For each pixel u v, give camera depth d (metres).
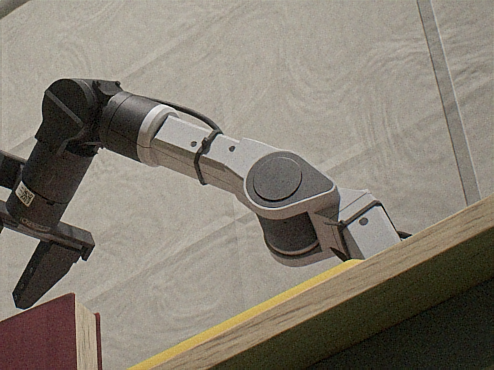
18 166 1.535
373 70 1.806
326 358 0.731
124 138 1.401
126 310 1.899
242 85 1.958
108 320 1.912
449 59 1.729
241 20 2.024
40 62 2.307
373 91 1.789
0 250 2.142
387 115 1.754
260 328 0.725
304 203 1.256
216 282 1.813
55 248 1.501
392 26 1.820
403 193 1.679
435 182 1.654
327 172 1.776
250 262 1.790
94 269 1.980
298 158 1.284
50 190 1.460
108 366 1.870
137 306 1.888
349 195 1.266
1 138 2.278
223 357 0.732
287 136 1.853
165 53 2.103
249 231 1.817
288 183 1.269
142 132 1.388
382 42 1.819
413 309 0.703
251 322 0.731
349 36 1.864
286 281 1.735
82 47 2.250
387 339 0.710
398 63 1.783
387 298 0.695
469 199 1.609
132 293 1.907
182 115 2.012
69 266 1.522
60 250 1.503
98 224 2.020
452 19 1.756
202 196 1.906
